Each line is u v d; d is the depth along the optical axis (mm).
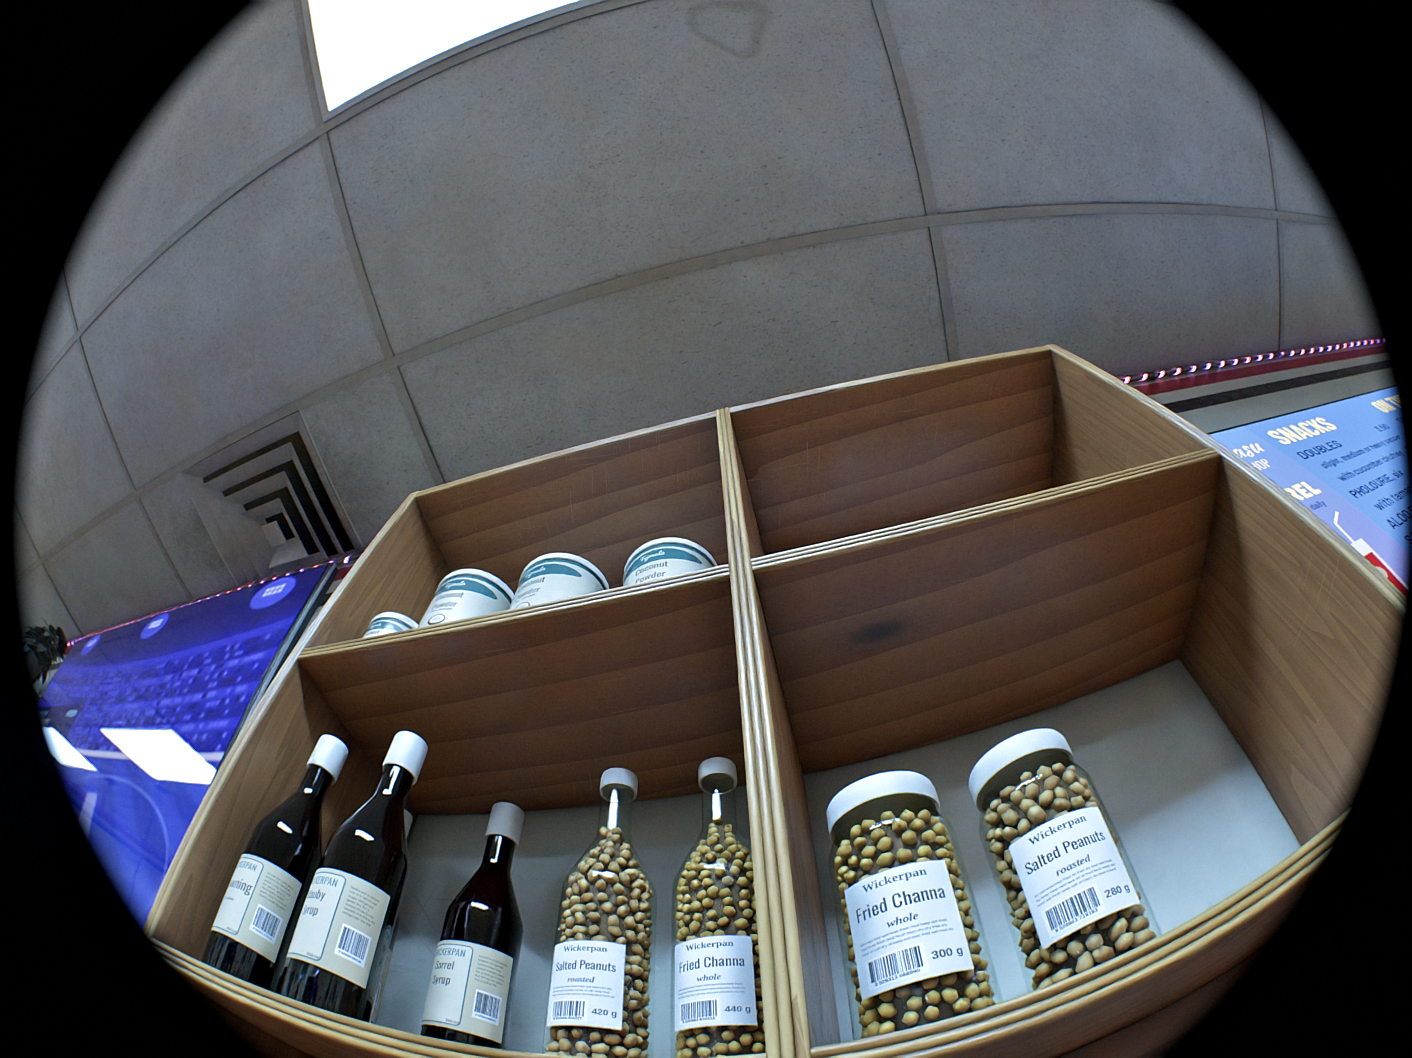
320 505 1496
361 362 1249
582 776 640
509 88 977
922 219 1131
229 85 844
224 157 943
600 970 328
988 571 519
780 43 951
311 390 1271
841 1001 407
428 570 898
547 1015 305
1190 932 164
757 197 1119
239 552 1497
